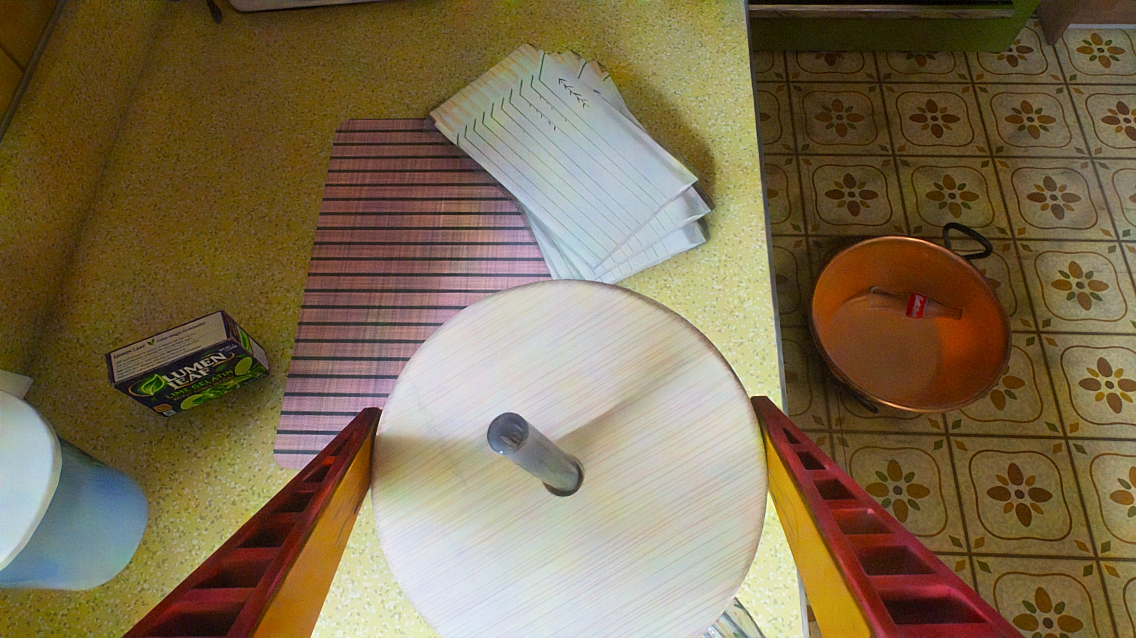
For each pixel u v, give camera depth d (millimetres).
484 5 746
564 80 644
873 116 1801
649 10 733
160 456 554
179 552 522
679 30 720
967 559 1350
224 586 131
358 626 496
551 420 171
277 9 756
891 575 118
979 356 1424
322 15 749
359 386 569
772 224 1679
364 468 172
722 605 161
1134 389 1476
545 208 589
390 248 622
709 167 647
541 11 739
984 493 1400
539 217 588
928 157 1741
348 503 159
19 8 599
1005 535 1365
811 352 1540
